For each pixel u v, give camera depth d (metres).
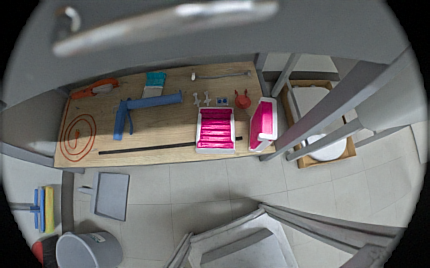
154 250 0.673
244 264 0.449
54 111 0.691
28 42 0.065
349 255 0.597
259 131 0.459
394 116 0.218
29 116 0.512
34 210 0.418
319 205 0.723
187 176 0.805
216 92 0.684
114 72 0.764
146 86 0.699
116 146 0.611
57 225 0.577
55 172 0.660
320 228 0.241
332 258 0.608
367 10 0.070
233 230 0.580
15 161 0.409
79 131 0.641
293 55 0.616
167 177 0.804
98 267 0.426
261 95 0.675
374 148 0.812
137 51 0.108
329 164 0.797
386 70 0.136
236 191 0.773
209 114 0.594
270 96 0.955
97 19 0.074
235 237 0.569
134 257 0.654
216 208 0.747
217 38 0.106
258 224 0.584
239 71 0.723
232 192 0.772
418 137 0.758
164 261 0.653
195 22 0.051
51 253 0.431
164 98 0.624
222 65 0.737
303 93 0.890
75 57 0.096
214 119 0.585
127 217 0.731
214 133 0.558
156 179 0.801
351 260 0.120
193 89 0.693
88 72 0.116
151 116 0.653
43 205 0.472
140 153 0.600
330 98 0.269
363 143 0.710
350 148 0.788
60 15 0.057
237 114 0.646
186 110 0.658
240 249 0.471
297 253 0.643
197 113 0.652
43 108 0.607
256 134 0.497
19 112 0.449
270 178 0.789
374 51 0.108
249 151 0.593
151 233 0.704
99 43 0.051
